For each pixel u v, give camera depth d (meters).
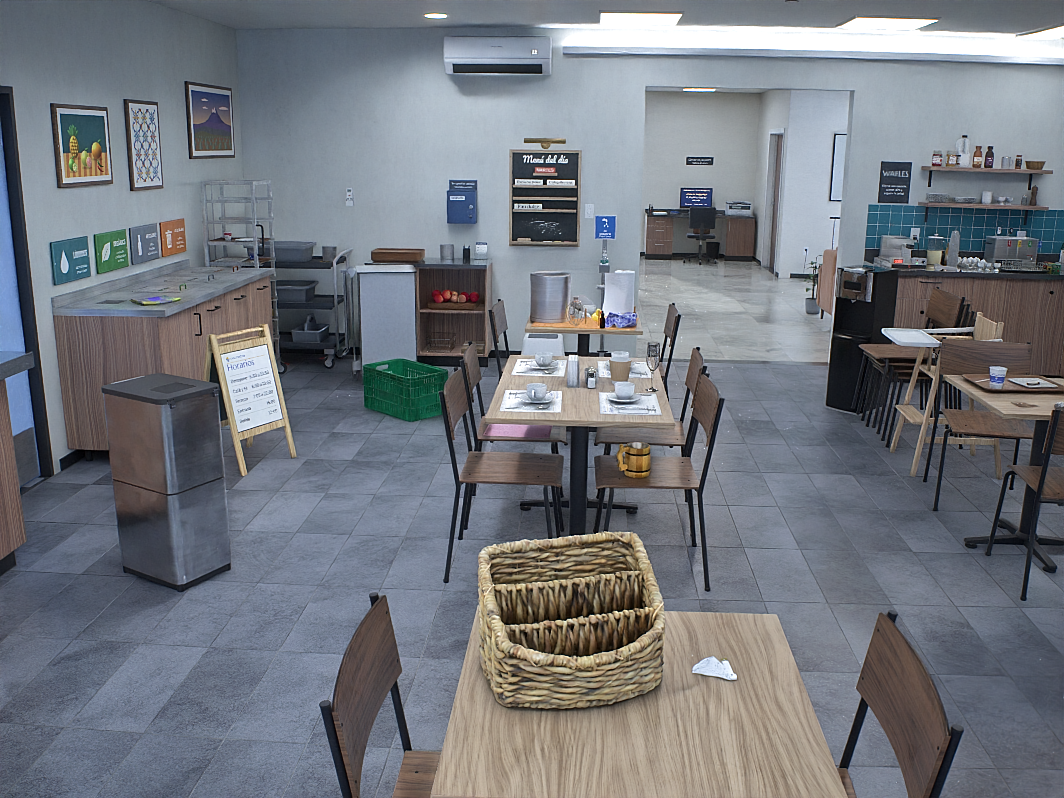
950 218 7.897
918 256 7.885
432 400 6.530
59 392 5.343
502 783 1.613
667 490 5.202
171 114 6.686
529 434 4.638
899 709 1.908
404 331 7.349
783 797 1.580
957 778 2.793
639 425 3.784
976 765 2.853
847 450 5.928
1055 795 2.707
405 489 5.170
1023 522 4.422
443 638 3.604
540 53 7.569
